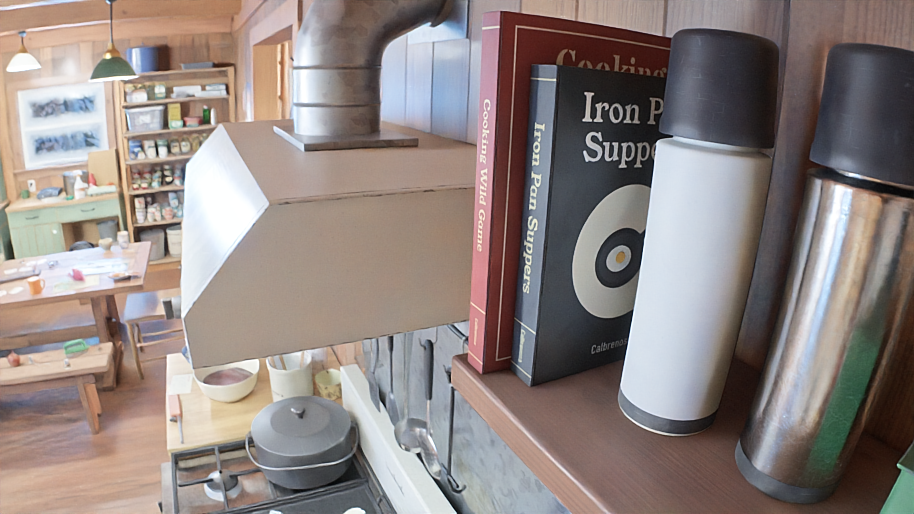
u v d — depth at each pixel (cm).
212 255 49.2
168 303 52.6
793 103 37.6
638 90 36.8
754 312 43.9
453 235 55.3
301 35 80.5
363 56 81.3
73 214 445.8
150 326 400.1
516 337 41.9
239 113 488.0
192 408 159.7
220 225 54.1
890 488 27.8
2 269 299.2
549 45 35.9
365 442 142.3
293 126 97.2
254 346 48.9
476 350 42.8
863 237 22.4
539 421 36.9
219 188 67.6
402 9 81.7
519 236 39.9
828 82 23.5
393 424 120.8
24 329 372.6
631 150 38.2
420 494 108.7
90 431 268.6
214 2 411.7
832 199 23.6
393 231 52.0
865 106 21.2
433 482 112.5
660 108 38.3
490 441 92.3
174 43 486.3
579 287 40.0
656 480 30.9
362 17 78.8
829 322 24.5
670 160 30.8
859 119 21.6
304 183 53.6
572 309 40.4
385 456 125.9
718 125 28.2
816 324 25.1
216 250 49.2
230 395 159.2
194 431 148.8
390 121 117.9
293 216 46.9
